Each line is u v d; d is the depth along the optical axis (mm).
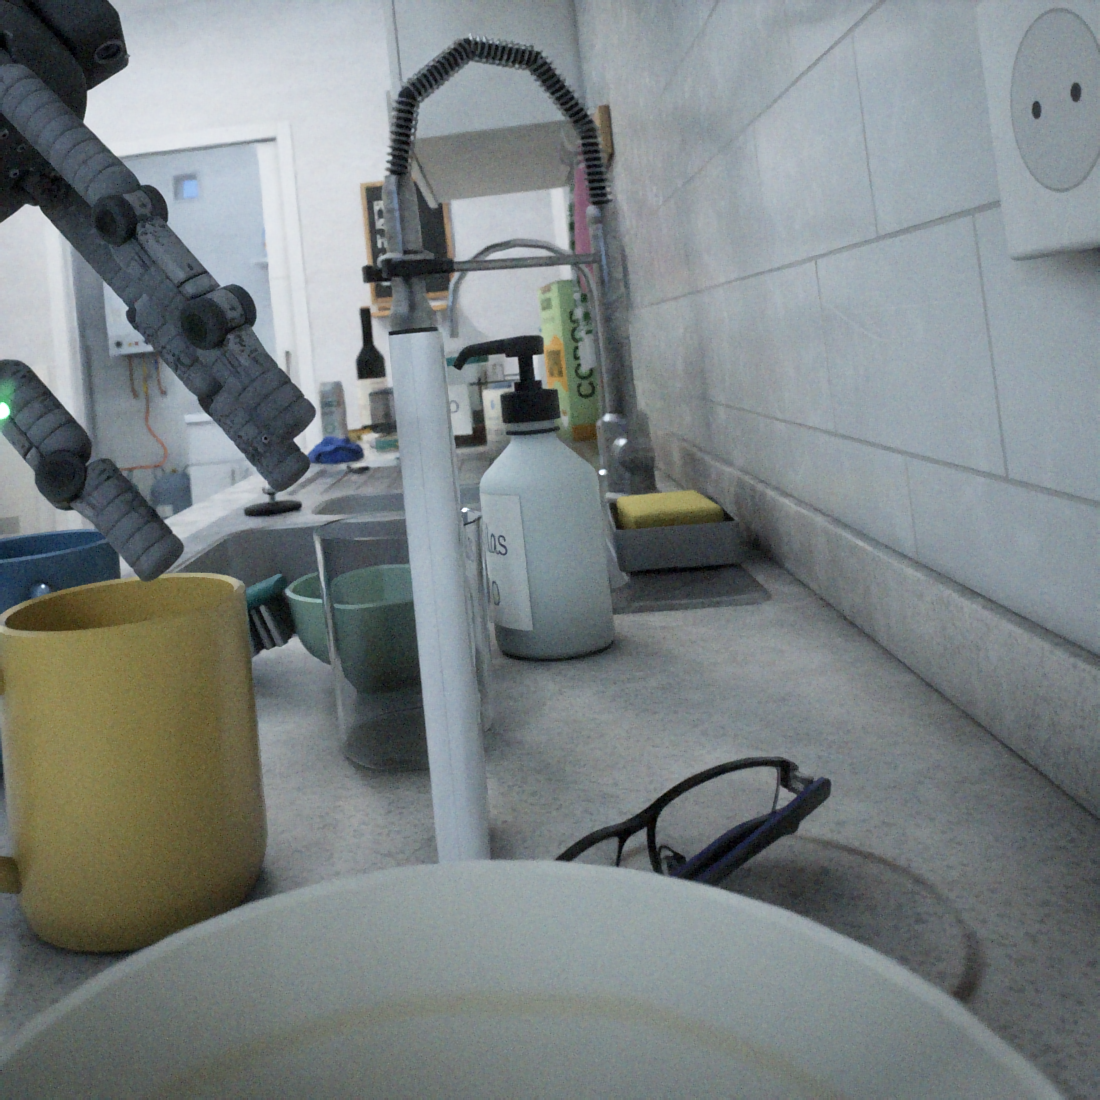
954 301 409
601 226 1048
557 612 547
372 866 345
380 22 4288
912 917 286
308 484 1525
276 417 290
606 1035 183
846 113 509
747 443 806
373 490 1332
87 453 314
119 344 6505
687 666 518
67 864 305
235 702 329
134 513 304
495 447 1622
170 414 6694
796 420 658
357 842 364
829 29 520
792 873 315
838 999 158
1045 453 351
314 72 4314
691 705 464
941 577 447
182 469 6670
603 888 187
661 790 381
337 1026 187
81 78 364
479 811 332
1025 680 366
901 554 496
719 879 279
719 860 284
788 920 168
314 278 4281
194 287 297
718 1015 173
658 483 1159
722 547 712
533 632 550
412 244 960
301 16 4330
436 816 334
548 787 393
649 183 1164
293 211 4292
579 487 555
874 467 522
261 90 4339
